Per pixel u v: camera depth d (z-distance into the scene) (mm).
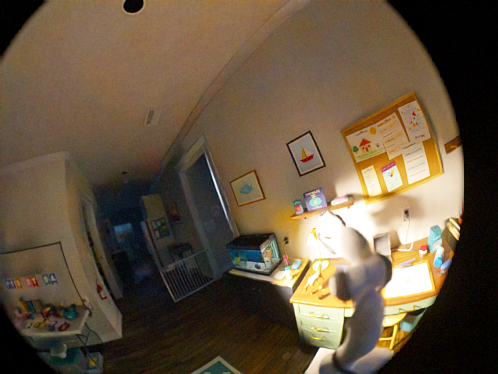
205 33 861
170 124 2150
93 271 1502
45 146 1042
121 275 3956
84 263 1304
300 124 987
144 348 860
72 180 1693
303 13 539
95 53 601
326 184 910
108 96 1113
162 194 4303
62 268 978
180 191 3084
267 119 1219
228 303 1710
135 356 688
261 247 1144
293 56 825
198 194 3192
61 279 899
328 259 888
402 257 307
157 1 431
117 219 6906
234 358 689
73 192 1666
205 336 1095
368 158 609
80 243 1435
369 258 220
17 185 757
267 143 1279
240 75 1315
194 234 2949
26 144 741
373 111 504
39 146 954
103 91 1018
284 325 883
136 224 7203
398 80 254
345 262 716
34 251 751
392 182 474
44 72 380
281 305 922
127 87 1143
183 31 783
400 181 420
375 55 311
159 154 3027
